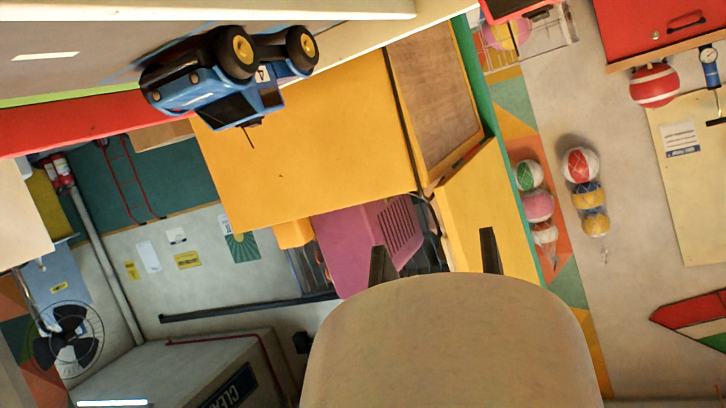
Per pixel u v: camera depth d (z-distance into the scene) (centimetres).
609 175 244.9
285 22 54.1
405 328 12.0
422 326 11.9
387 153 72.9
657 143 231.2
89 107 55.7
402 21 61.9
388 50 70.9
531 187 246.3
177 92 47.6
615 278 257.6
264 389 574.7
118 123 58.4
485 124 102.8
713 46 213.4
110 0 24.2
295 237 90.2
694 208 232.4
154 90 48.4
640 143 235.4
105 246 699.8
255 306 597.2
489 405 10.2
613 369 271.6
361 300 13.5
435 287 12.7
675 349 255.1
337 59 67.0
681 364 256.0
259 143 82.0
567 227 260.4
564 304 13.0
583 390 11.0
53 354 333.7
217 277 623.4
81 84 49.9
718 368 249.1
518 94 251.8
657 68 205.5
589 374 11.6
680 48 173.8
